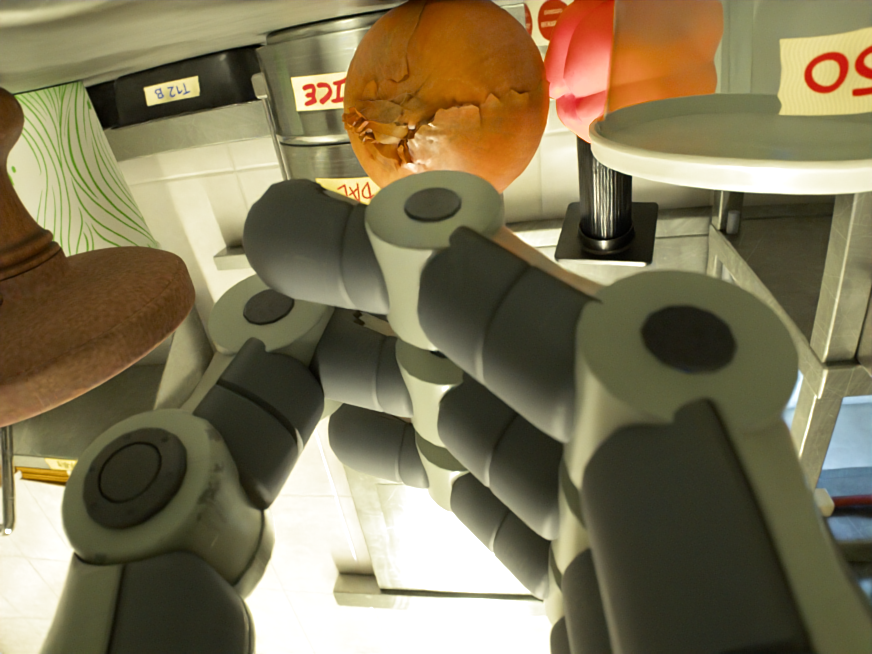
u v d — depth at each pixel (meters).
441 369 0.098
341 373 0.107
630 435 0.052
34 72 0.149
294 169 0.303
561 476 0.080
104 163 0.297
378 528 0.972
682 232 0.628
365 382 0.105
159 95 0.464
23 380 0.153
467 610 1.041
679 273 0.064
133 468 0.082
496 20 0.167
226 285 0.803
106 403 0.810
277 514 1.050
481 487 0.114
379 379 0.104
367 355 0.105
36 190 0.275
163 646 0.066
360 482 0.920
